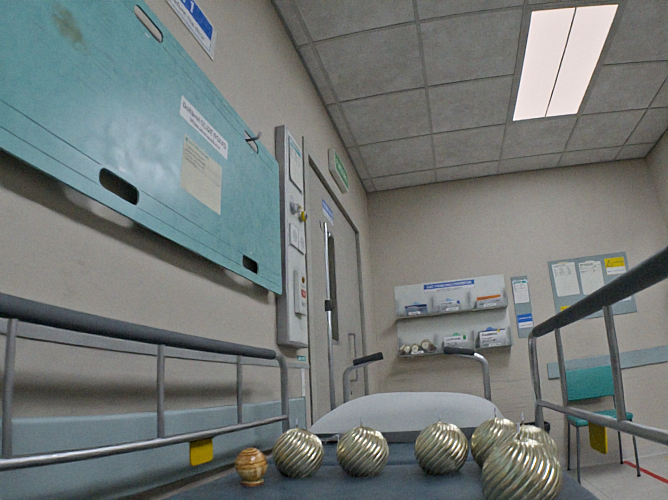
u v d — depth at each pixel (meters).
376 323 3.838
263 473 0.680
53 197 0.648
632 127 3.020
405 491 0.594
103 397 0.700
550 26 2.073
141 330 0.683
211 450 0.872
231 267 1.189
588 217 3.532
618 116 2.885
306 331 1.748
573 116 2.917
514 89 2.641
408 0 1.958
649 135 3.121
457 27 2.132
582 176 3.642
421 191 4.058
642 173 3.471
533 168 3.762
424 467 0.689
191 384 0.983
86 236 0.719
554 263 3.515
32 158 0.564
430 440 0.690
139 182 0.828
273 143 1.768
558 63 2.368
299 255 1.782
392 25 2.124
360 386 2.975
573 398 3.081
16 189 0.573
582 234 3.511
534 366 1.109
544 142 3.308
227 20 1.418
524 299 3.511
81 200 0.713
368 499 0.566
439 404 1.120
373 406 1.192
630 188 3.474
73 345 0.653
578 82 2.533
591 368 3.109
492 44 2.249
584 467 2.957
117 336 0.632
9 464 0.401
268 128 1.728
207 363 1.069
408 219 4.019
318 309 2.193
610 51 2.215
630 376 3.073
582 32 2.090
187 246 0.981
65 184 0.634
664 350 3.019
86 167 0.681
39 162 0.578
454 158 3.581
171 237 0.921
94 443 0.629
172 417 0.852
